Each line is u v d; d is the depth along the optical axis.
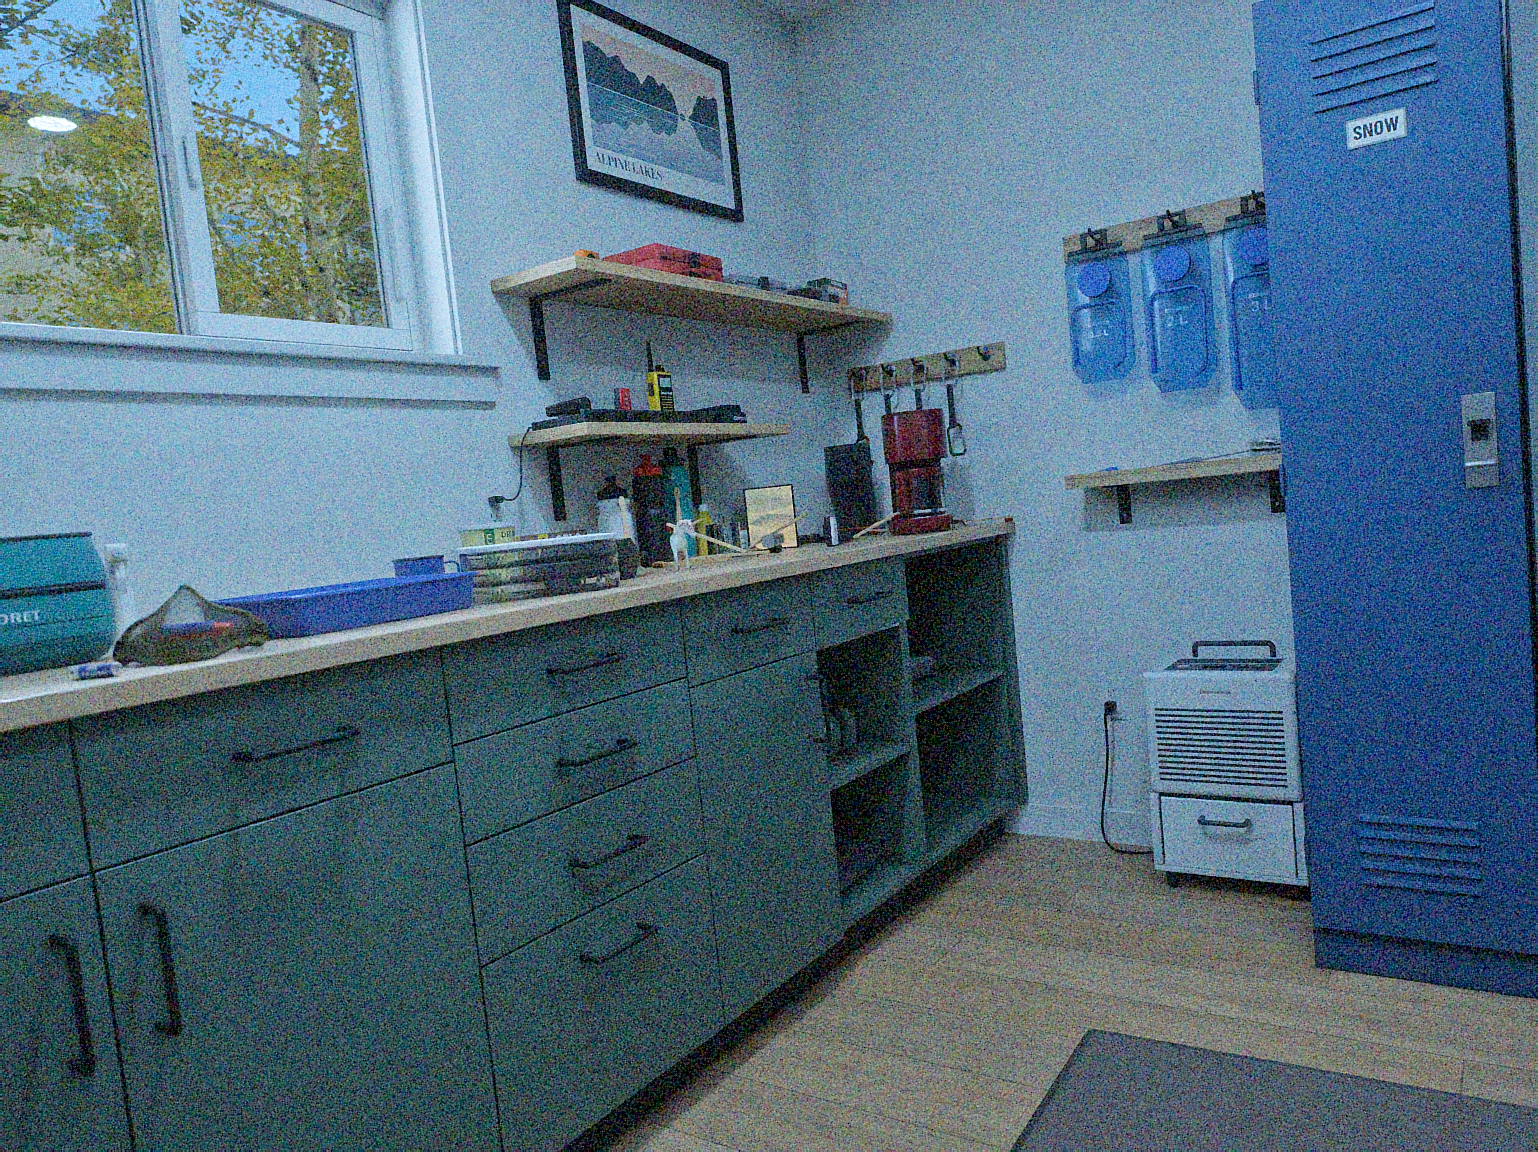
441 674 1.444
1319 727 2.049
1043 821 3.059
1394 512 1.938
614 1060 1.680
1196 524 2.744
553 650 1.611
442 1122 1.416
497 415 2.233
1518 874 1.895
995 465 3.031
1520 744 1.871
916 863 2.584
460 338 2.145
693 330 2.775
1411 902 1.995
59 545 1.310
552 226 2.383
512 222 2.288
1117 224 2.749
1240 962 2.176
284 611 1.409
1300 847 2.405
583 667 1.603
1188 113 2.643
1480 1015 1.887
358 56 2.101
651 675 1.787
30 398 1.535
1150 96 2.688
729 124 2.908
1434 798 1.955
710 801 1.901
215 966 1.184
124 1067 1.105
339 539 1.925
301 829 1.272
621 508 2.289
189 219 1.817
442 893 1.431
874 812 2.634
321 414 1.906
